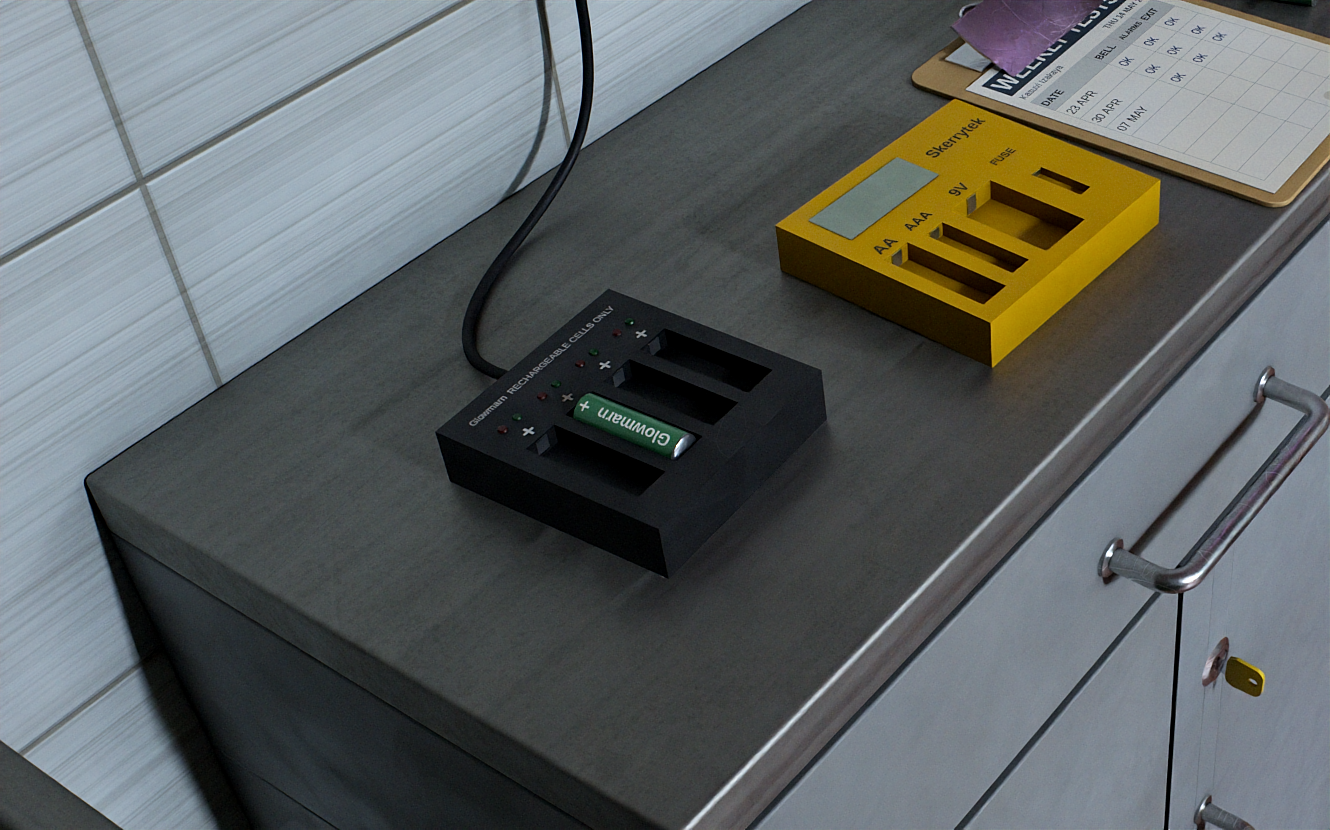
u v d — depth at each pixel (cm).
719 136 89.5
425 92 78.9
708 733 62.6
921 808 75.2
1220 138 89.8
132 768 78.6
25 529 69.7
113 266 68.8
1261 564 102.8
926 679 71.1
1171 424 83.2
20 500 69.0
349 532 69.2
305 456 72.2
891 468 72.5
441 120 80.3
